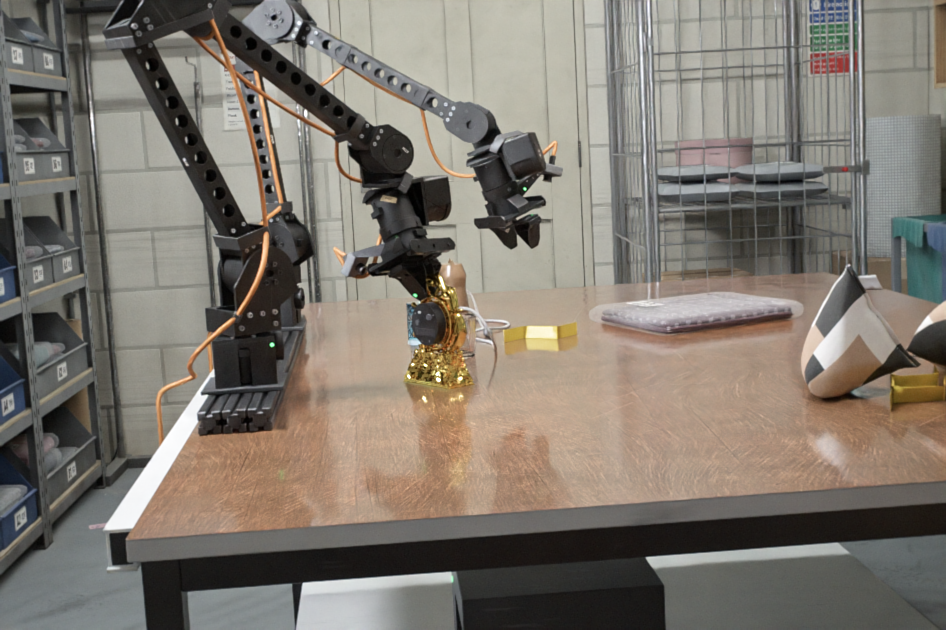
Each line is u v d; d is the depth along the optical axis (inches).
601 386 72.40
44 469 159.04
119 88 192.86
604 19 191.76
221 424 65.42
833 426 60.12
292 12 88.96
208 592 139.51
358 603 107.75
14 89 178.99
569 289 118.04
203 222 195.70
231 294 72.28
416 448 60.08
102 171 194.42
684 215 195.77
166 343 197.92
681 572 111.16
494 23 193.48
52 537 160.71
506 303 110.48
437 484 53.61
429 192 76.84
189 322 197.59
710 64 194.38
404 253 74.11
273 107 193.61
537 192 196.30
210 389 69.75
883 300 100.44
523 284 198.58
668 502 49.58
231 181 194.96
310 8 192.00
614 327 93.84
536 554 49.85
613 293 113.47
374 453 59.54
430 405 69.66
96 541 160.18
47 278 166.70
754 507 49.86
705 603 103.66
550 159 90.18
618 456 56.66
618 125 186.94
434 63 194.03
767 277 119.29
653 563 113.84
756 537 50.44
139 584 143.28
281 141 194.41
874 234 185.82
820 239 198.13
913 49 194.87
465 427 63.91
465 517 49.04
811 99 195.42
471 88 194.10
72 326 185.82
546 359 82.00
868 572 108.77
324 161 194.98
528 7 193.30
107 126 193.54
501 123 195.39
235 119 193.69
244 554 48.98
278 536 48.59
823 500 50.04
